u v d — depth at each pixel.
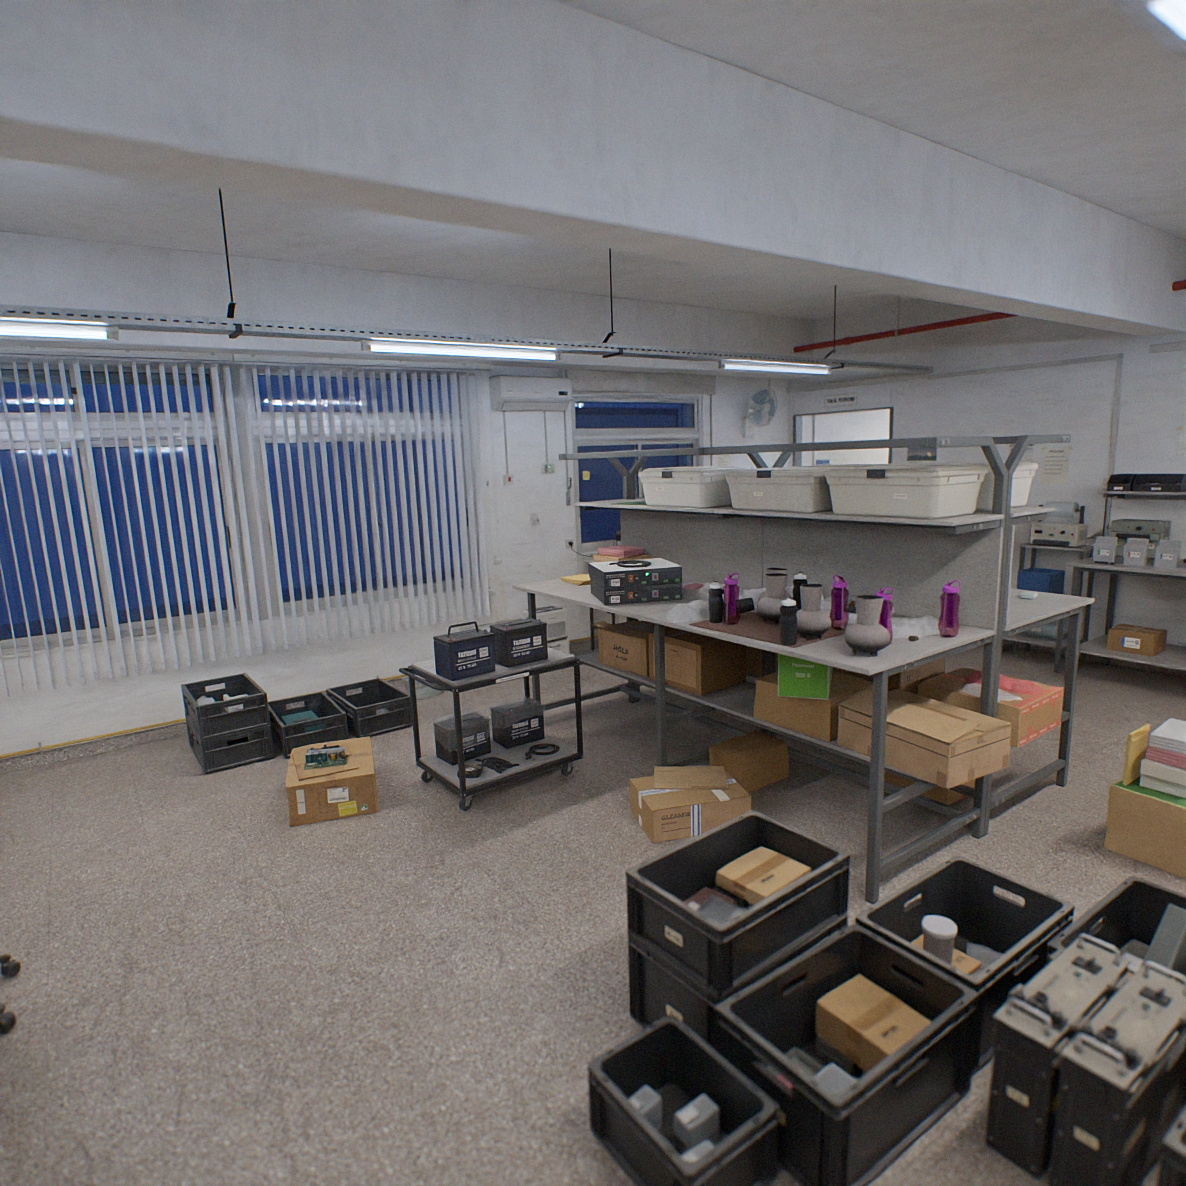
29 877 3.360
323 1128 2.026
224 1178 1.887
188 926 2.960
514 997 2.507
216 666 5.210
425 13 1.970
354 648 5.764
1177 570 4.952
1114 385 5.671
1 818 3.958
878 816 2.876
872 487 3.177
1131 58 2.616
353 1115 2.065
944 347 6.712
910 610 3.502
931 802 3.452
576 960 2.682
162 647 4.999
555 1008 2.449
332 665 5.682
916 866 3.197
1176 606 5.538
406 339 3.934
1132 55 2.596
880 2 2.248
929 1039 1.874
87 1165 1.931
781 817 3.676
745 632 3.300
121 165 1.782
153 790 4.252
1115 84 2.809
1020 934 2.508
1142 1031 1.745
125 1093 2.159
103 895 3.197
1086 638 6.016
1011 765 4.159
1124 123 3.163
